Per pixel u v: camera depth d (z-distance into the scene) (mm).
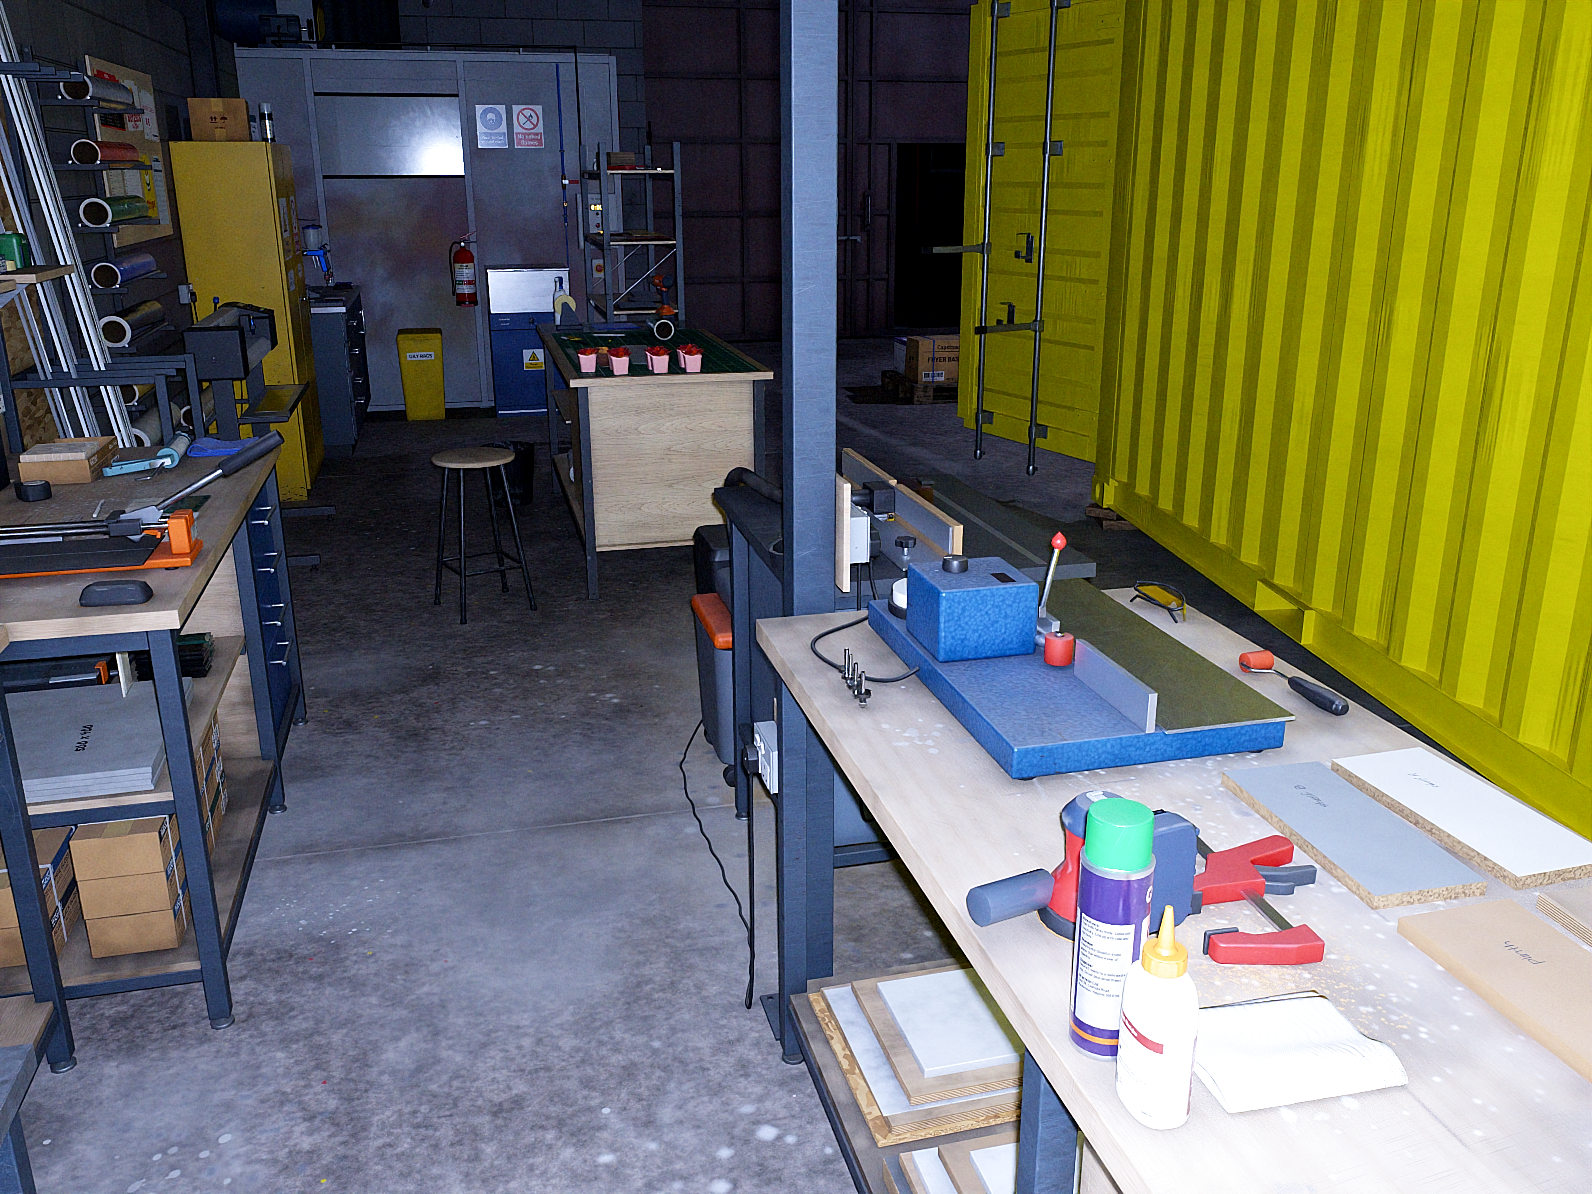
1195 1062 1196
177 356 4316
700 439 5357
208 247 6563
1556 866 1496
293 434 6920
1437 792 1674
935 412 9514
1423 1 3714
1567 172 3214
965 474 7589
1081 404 6686
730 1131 2418
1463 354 3634
